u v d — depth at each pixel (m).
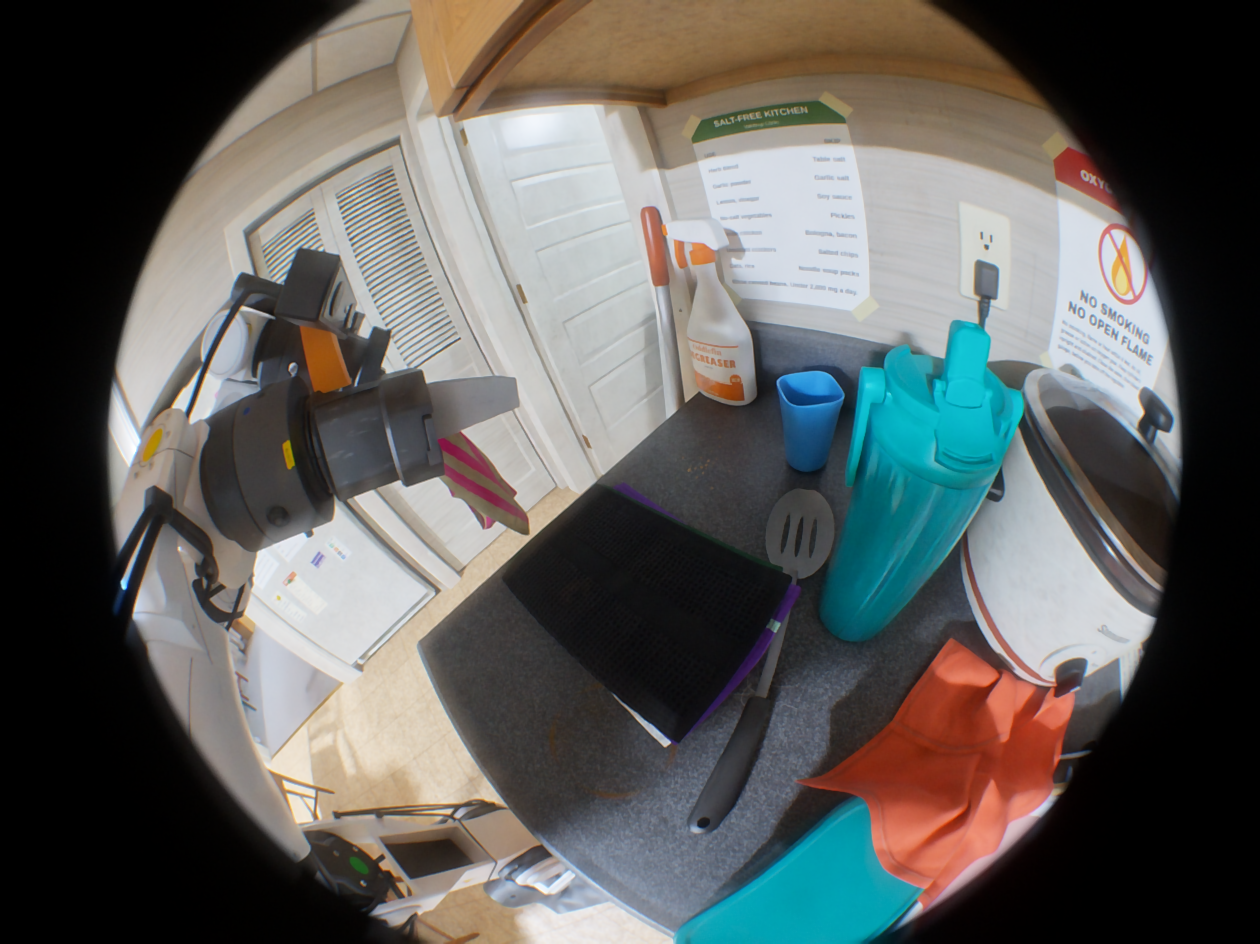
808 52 0.109
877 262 0.279
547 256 1.194
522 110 0.781
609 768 0.180
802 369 0.437
